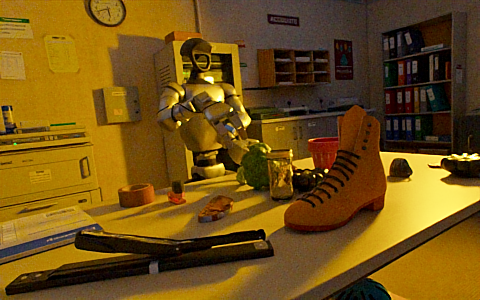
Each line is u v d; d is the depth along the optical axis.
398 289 1.607
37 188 1.932
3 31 2.342
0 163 1.827
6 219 1.859
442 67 3.695
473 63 3.630
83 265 0.497
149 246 0.498
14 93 2.399
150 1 2.916
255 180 0.931
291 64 3.589
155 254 0.503
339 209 0.614
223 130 0.935
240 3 3.455
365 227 0.606
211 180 1.175
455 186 0.824
